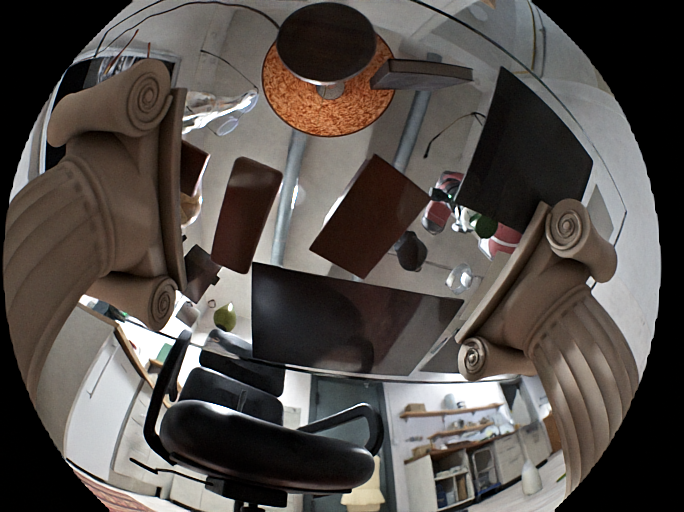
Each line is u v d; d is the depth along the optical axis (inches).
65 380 17.04
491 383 139.80
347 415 27.06
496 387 136.54
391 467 84.45
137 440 33.39
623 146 14.99
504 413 116.81
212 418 12.33
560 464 30.82
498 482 57.40
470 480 61.62
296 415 78.52
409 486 73.77
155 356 77.31
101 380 25.54
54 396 12.63
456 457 77.60
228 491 12.85
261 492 14.44
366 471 15.54
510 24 41.78
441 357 25.11
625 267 21.62
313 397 110.34
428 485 63.65
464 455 73.71
